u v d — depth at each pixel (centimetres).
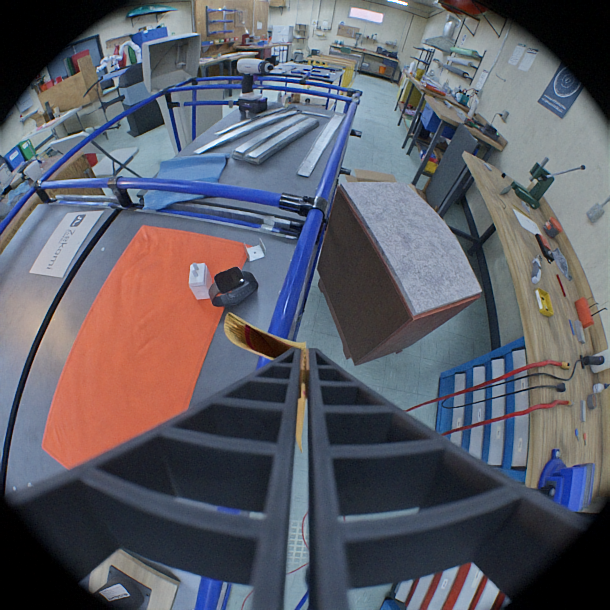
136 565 16.7
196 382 32.9
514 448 55.2
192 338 35.7
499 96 133.5
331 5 361.4
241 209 50.0
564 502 23.8
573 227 78.8
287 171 57.5
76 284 36.8
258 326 38.0
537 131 96.5
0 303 30.7
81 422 26.3
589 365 54.9
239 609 59.0
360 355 109.7
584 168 61.1
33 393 25.6
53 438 23.4
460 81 210.1
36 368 27.7
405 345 114.4
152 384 31.6
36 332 30.6
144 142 221.4
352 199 83.2
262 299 40.2
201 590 14.0
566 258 82.9
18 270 35.6
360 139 255.6
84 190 91.9
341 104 325.7
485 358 91.5
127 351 33.1
